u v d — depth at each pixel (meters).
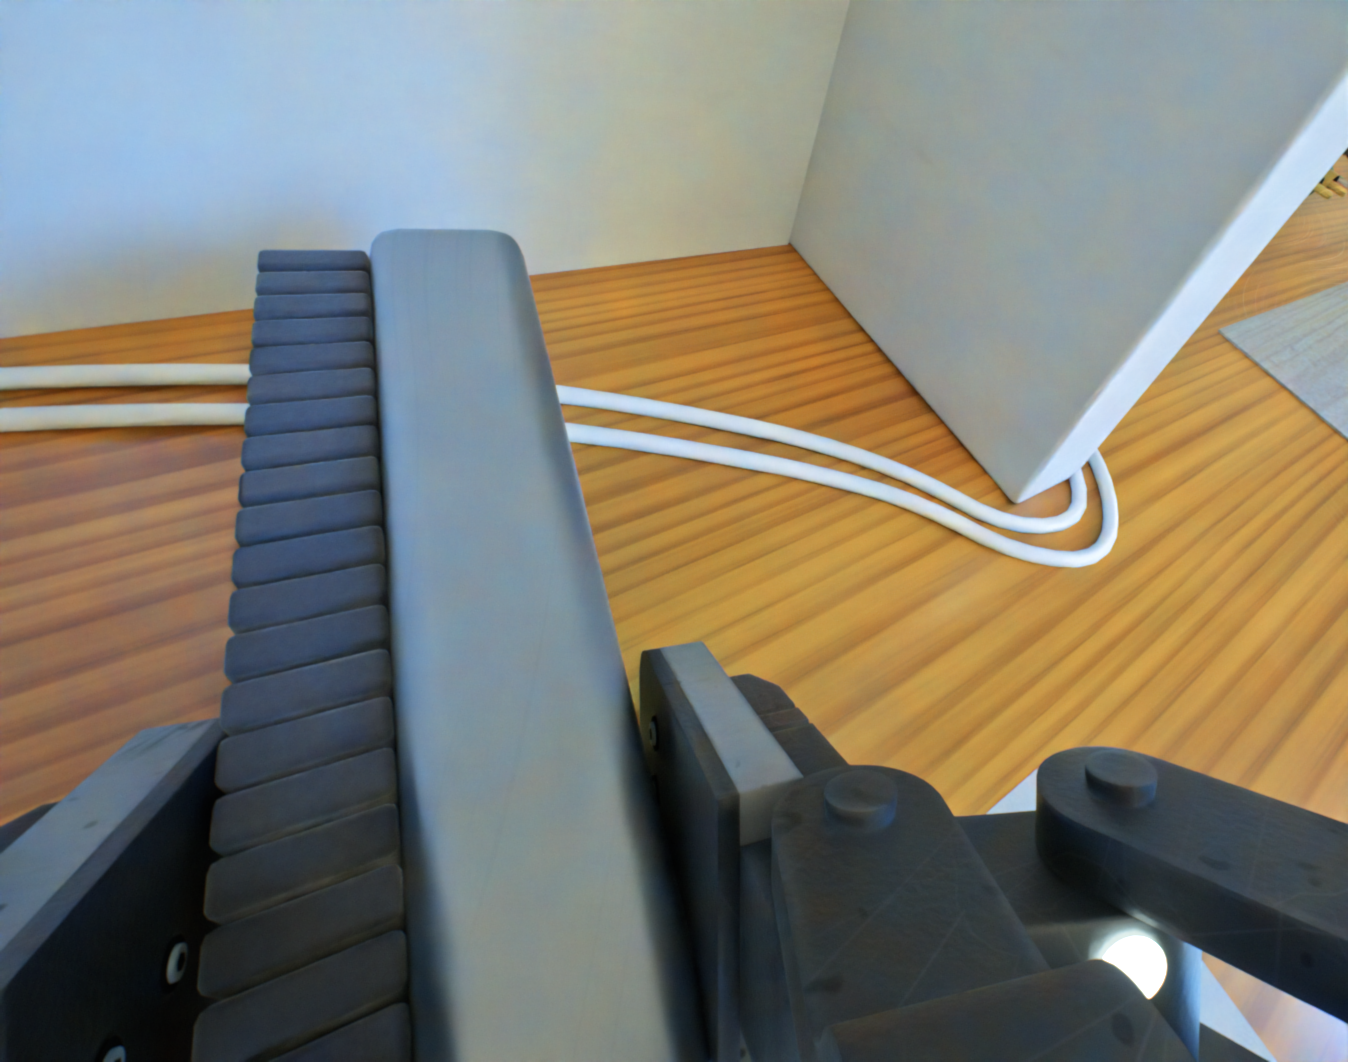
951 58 0.126
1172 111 0.099
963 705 0.112
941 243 0.141
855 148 0.153
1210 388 0.204
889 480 0.139
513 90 0.118
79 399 0.100
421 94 0.110
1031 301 0.127
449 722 0.061
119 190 0.097
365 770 0.059
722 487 0.125
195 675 0.083
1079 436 0.133
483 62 0.112
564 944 0.054
